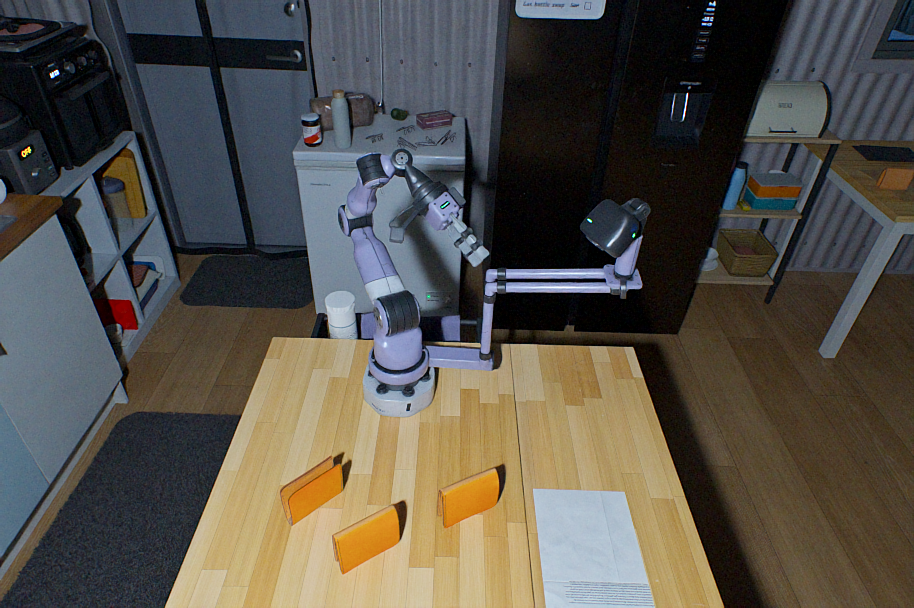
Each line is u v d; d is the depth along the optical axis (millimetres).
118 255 2526
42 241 1891
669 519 1042
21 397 1823
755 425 2438
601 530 1022
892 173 2418
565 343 2808
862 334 2923
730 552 1994
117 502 2077
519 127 2214
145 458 2224
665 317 2727
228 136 3040
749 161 2992
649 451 1158
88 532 1987
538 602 923
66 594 1828
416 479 1094
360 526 923
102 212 2406
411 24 2630
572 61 2075
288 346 1374
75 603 1801
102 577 1864
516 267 2578
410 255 2701
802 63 2718
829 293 3189
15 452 1807
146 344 2728
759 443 2364
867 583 1930
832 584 1922
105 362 2247
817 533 2062
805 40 2668
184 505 2058
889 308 3097
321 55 2708
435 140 2541
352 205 1144
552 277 1106
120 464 2190
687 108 2243
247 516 1027
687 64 2077
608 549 995
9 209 1850
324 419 1203
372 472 1104
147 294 2840
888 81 2754
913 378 2687
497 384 1293
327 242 2667
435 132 2612
